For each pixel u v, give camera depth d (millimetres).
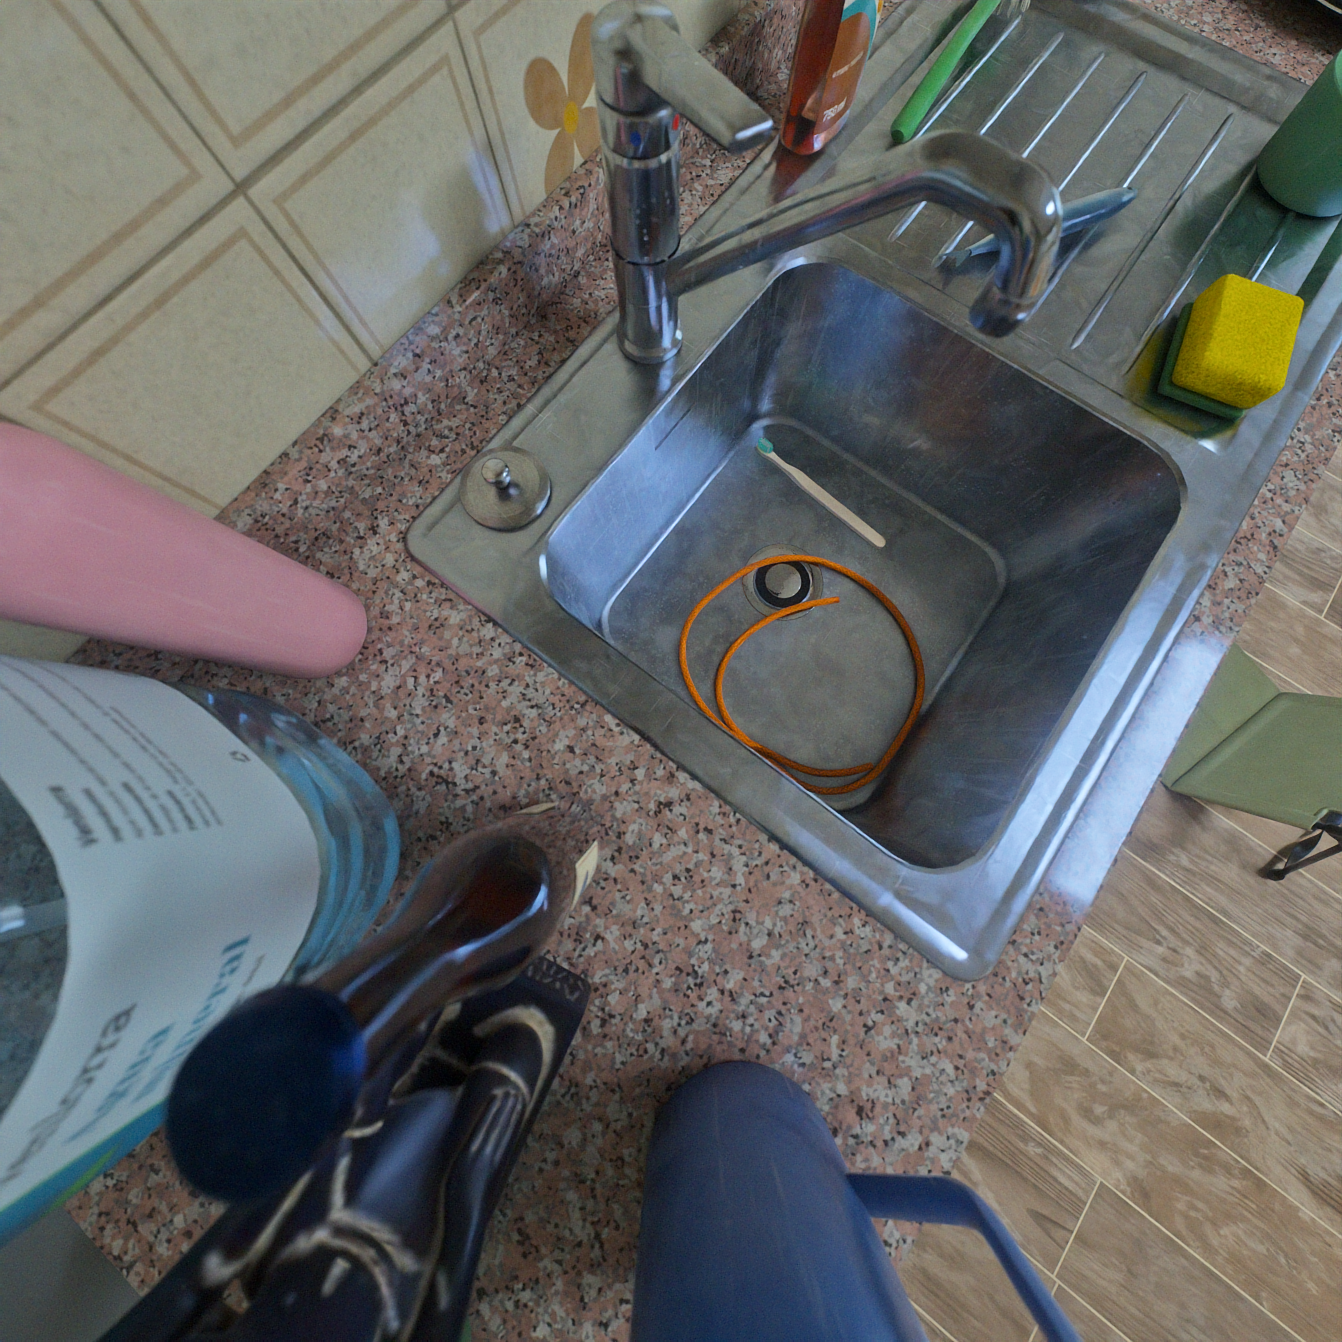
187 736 209
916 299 390
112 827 152
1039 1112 1046
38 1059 124
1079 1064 1064
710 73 196
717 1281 165
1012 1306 977
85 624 192
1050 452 414
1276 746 1120
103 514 178
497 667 330
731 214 407
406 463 362
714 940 295
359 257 280
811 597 517
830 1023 286
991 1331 969
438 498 351
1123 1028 1079
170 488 273
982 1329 969
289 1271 166
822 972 292
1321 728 1098
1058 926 297
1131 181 424
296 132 228
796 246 247
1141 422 367
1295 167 396
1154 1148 1033
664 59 202
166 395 247
